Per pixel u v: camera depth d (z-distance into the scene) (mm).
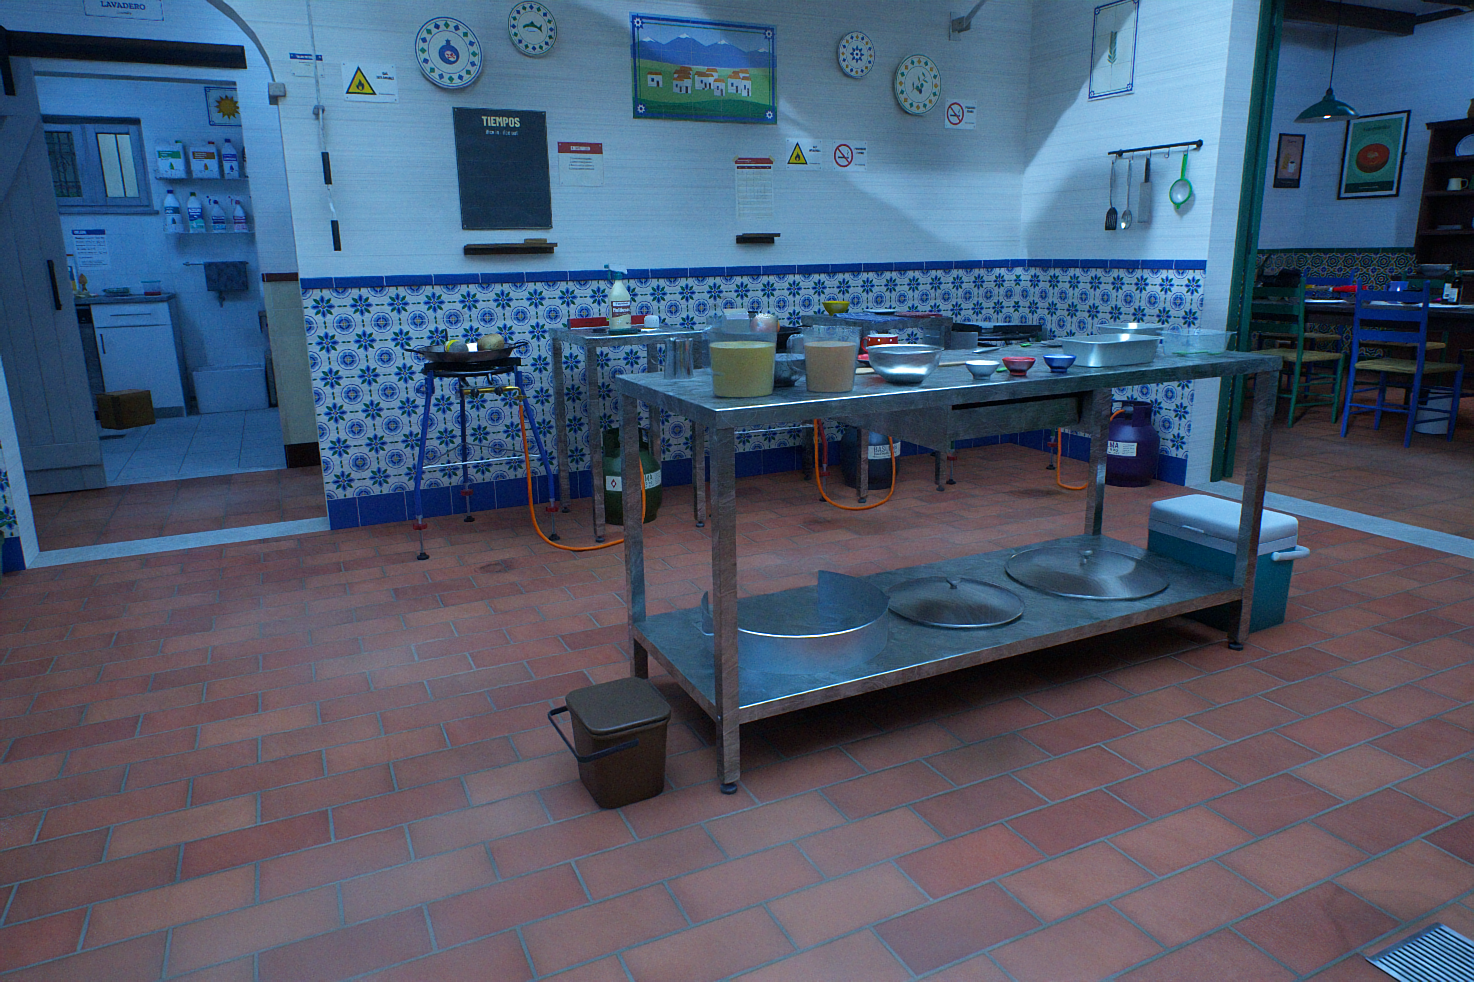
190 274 7497
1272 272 8451
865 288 5071
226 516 4401
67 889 1814
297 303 5220
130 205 7364
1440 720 2358
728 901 1749
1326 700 2470
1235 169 4349
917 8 4871
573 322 4112
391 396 4145
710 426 1904
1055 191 5178
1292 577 3371
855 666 2253
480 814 2033
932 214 5169
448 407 4260
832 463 5209
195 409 7512
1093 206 4954
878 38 4811
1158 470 4763
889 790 2097
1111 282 4893
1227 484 4665
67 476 4864
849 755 2243
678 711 2471
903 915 1705
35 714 2515
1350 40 8303
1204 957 1593
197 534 4123
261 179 5034
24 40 4482
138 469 5412
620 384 2381
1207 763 2183
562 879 1819
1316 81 8534
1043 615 2542
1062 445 5336
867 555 3690
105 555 3853
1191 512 2979
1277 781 2105
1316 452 5328
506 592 3356
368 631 3031
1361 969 1561
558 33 4142
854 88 4811
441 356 3645
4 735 2407
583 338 3722
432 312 4146
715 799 2074
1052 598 2662
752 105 4586
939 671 2290
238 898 1781
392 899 1770
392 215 4006
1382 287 8294
